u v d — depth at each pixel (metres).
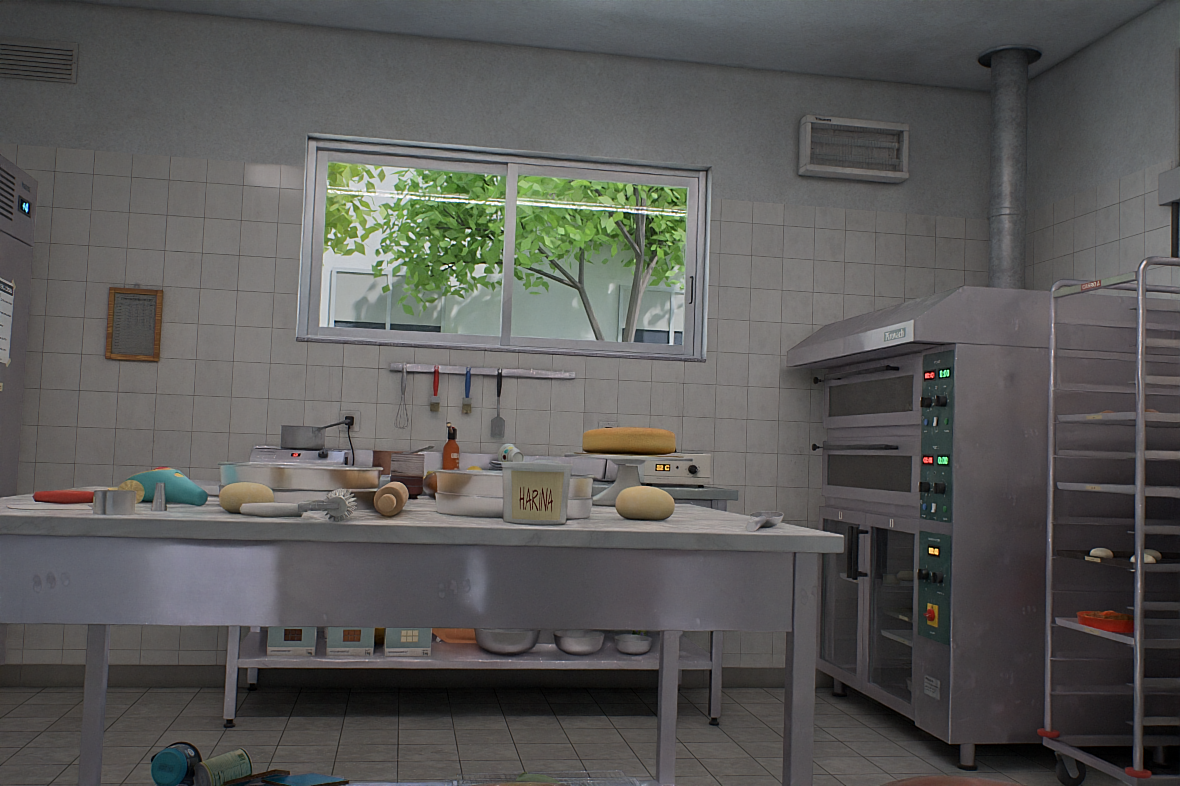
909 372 4.041
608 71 4.906
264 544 1.682
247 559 1.676
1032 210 4.961
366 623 1.701
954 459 3.671
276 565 1.683
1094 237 4.500
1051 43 4.593
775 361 4.966
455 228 9.502
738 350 4.939
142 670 4.438
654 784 2.652
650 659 4.170
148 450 4.493
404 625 1.711
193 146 4.587
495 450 4.732
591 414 4.811
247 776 2.272
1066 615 3.709
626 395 4.842
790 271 5.001
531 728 4.009
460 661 4.011
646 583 1.779
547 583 1.752
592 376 4.821
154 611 1.650
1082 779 3.513
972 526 3.669
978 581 3.662
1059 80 4.799
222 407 4.551
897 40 4.622
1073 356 3.585
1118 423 3.518
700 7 4.358
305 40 4.688
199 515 1.708
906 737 4.081
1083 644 3.714
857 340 4.124
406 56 4.757
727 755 3.742
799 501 4.950
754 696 4.690
